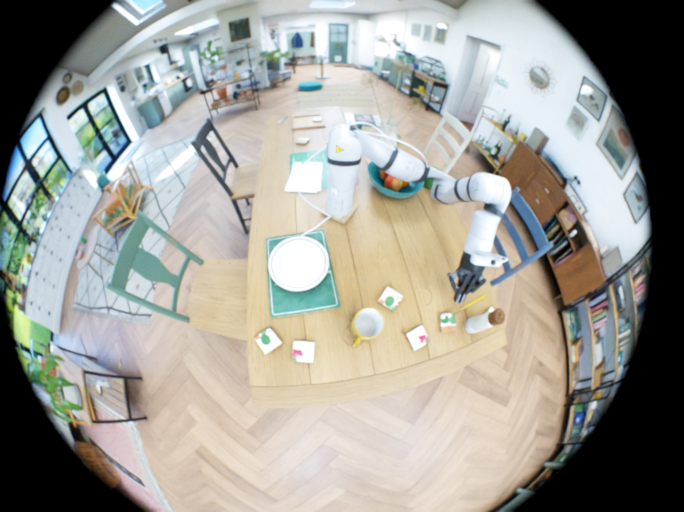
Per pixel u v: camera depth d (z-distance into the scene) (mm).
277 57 3465
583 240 890
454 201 552
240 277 946
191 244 1576
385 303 577
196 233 1636
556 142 1009
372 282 627
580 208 775
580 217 788
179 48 3469
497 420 736
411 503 433
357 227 735
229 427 856
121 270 497
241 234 1623
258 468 693
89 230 1739
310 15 4011
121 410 565
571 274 919
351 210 758
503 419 721
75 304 1102
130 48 902
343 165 534
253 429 870
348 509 473
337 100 3196
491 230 363
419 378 466
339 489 610
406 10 2235
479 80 2193
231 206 1789
